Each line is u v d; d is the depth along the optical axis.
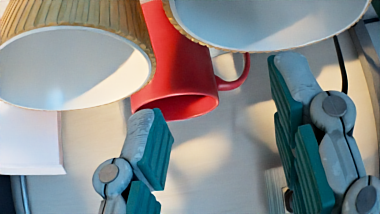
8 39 0.091
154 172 0.097
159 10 0.247
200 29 0.123
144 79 0.157
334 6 0.119
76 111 0.499
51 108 0.178
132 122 0.106
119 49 0.179
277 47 0.139
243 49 0.137
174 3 0.095
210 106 0.283
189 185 0.385
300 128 0.066
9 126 0.255
